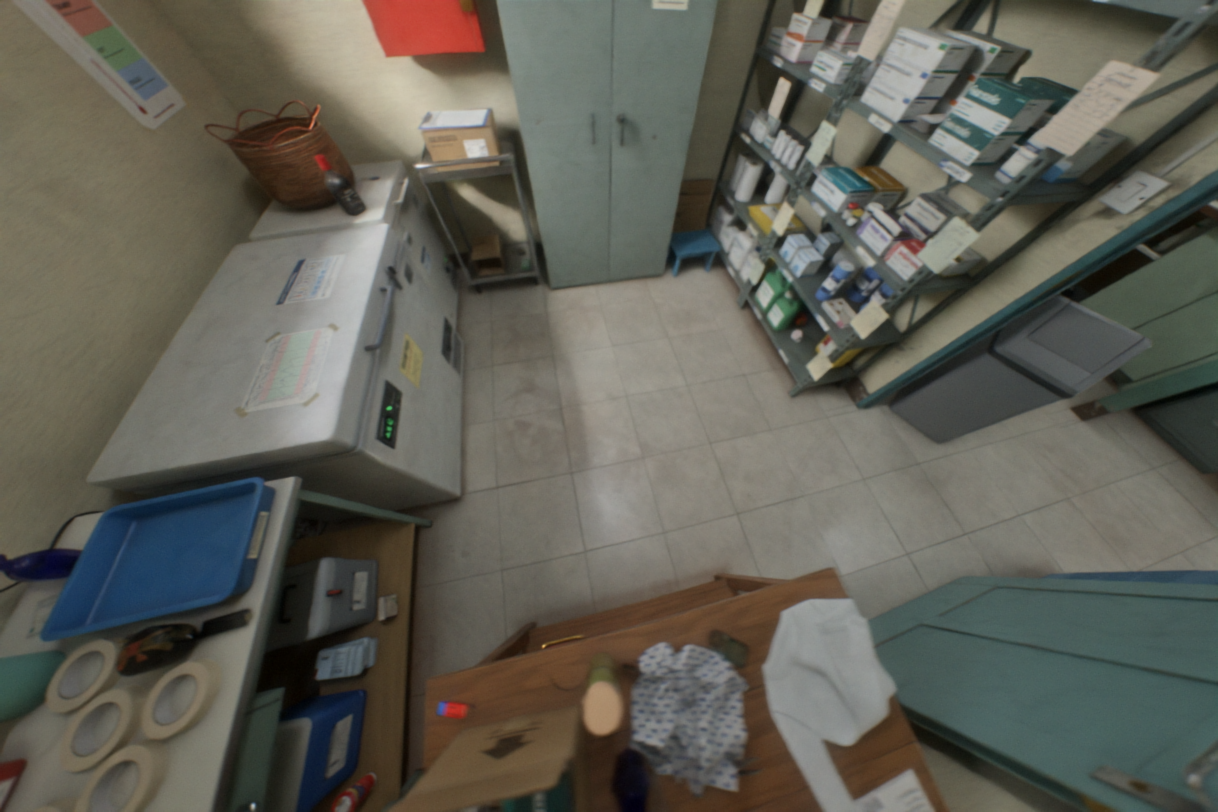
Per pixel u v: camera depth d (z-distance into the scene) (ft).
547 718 1.802
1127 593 2.823
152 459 2.379
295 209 4.357
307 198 4.122
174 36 3.667
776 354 6.680
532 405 5.900
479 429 5.624
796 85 5.771
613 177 5.398
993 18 3.193
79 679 1.823
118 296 2.863
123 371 2.820
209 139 3.960
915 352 4.794
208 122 3.974
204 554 2.210
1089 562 4.689
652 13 3.700
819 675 2.017
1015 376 4.230
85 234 2.689
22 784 1.580
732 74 5.500
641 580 4.499
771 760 1.815
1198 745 1.483
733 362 6.534
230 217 4.119
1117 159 2.664
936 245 3.209
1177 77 2.307
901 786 1.756
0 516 2.033
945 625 3.430
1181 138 2.347
